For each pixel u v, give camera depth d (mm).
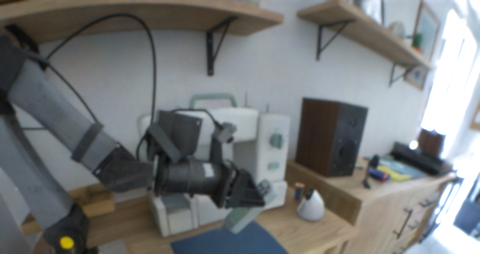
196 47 504
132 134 605
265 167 531
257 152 500
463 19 796
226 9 330
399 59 684
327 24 522
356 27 494
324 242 491
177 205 472
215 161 339
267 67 620
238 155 578
